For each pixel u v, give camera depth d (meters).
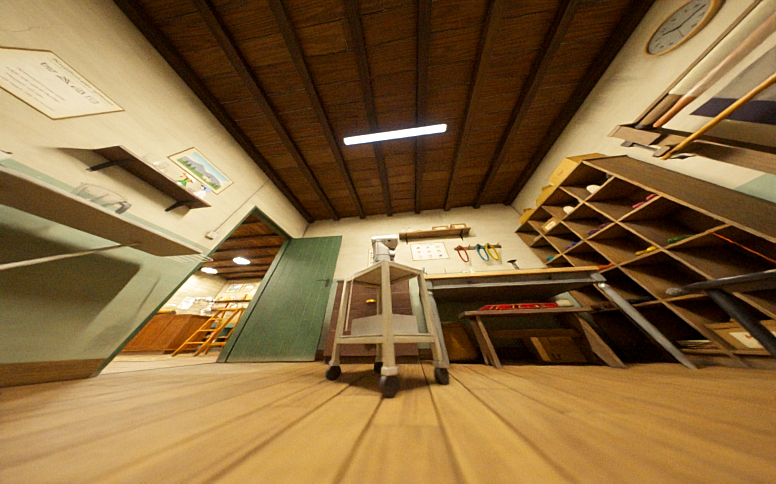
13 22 0.869
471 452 0.261
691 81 0.913
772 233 0.817
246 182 2.133
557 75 1.662
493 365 1.098
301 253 2.602
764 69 0.733
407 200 3.099
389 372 0.561
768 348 0.514
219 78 1.646
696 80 0.915
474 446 0.276
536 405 0.446
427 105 1.858
